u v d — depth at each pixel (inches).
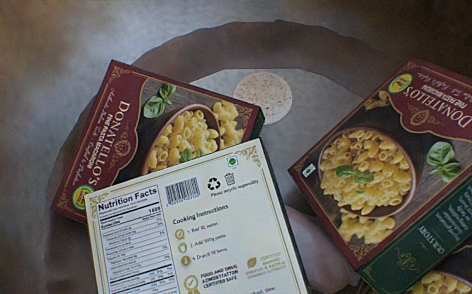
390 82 13.45
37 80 13.85
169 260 11.21
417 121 11.48
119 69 14.37
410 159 10.77
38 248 13.74
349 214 10.99
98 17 14.54
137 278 11.22
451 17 13.27
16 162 13.56
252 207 11.22
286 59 16.87
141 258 11.37
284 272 10.57
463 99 10.84
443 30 13.64
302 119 15.99
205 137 13.52
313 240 13.46
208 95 13.74
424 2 13.65
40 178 14.35
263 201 11.22
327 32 16.20
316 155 13.66
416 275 10.11
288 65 16.83
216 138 13.46
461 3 12.88
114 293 11.22
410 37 14.63
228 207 11.35
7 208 13.09
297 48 16.73
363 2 14.87
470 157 9.56
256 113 13.40
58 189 13.96
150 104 13.99
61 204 13.86
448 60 13.92
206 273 10.92
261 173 11.46
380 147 11.82
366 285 12.47
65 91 14.76
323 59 16.59
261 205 11.19
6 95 13.09
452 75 11.70
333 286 13.18
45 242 14.06
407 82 12.86
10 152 13.38
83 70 15.05
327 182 12.42
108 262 11.51
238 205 11.31
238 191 11.43
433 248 9.89
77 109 15.38
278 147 15.65
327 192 12.14
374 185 11.05
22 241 13.24
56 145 14.93
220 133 13.47
